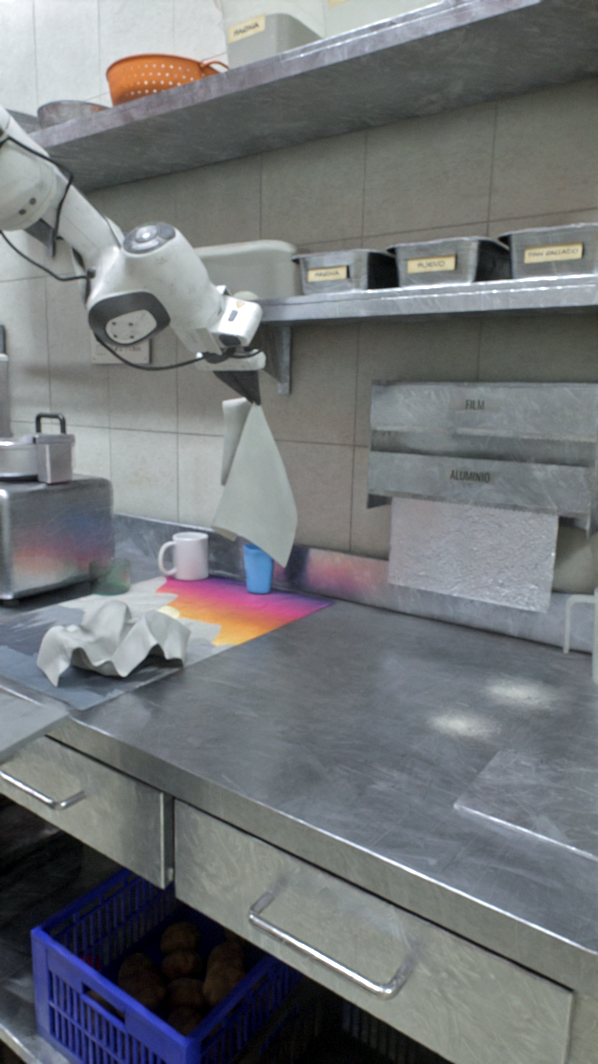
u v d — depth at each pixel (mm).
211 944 1362
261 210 1455
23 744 771
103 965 1272
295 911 717
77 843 1509
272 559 1452
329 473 1451
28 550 1339
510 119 1146
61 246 1836
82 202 931
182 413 1668
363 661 1113
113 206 1704
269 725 890
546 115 1114
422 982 637
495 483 1156
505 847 659
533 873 623
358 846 655
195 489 1680
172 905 1412
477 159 1186
